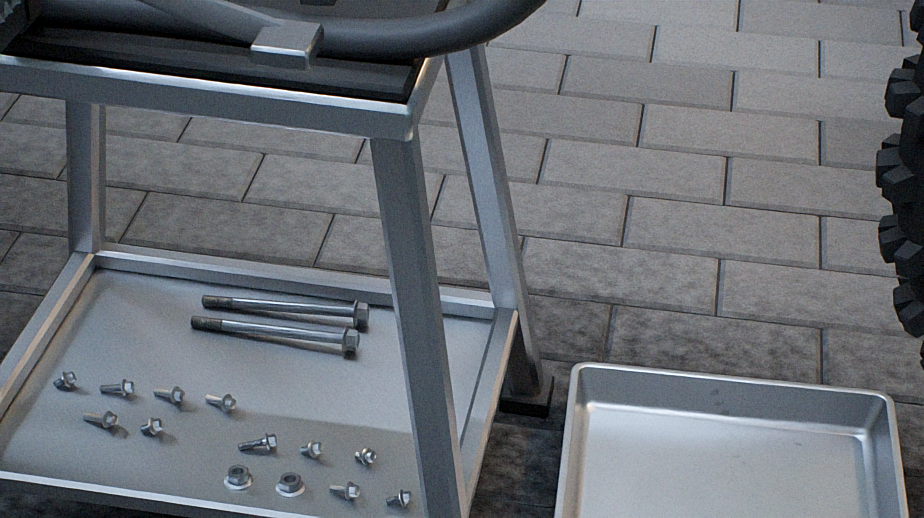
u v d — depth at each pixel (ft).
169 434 4.093
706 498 4.449
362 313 4.428
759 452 4.604
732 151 5.900
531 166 5.787
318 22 3.245
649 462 4.557
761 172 5.793
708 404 4.704
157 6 3.006
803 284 5.271
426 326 3.450
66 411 4.150
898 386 4.871
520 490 4.467
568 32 6.585
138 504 3.857
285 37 2.971
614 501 4.428
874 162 5.862
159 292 4.560
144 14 3.280
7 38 3.081
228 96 3.253
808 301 5.199
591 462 4.549
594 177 5.742
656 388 4.700
